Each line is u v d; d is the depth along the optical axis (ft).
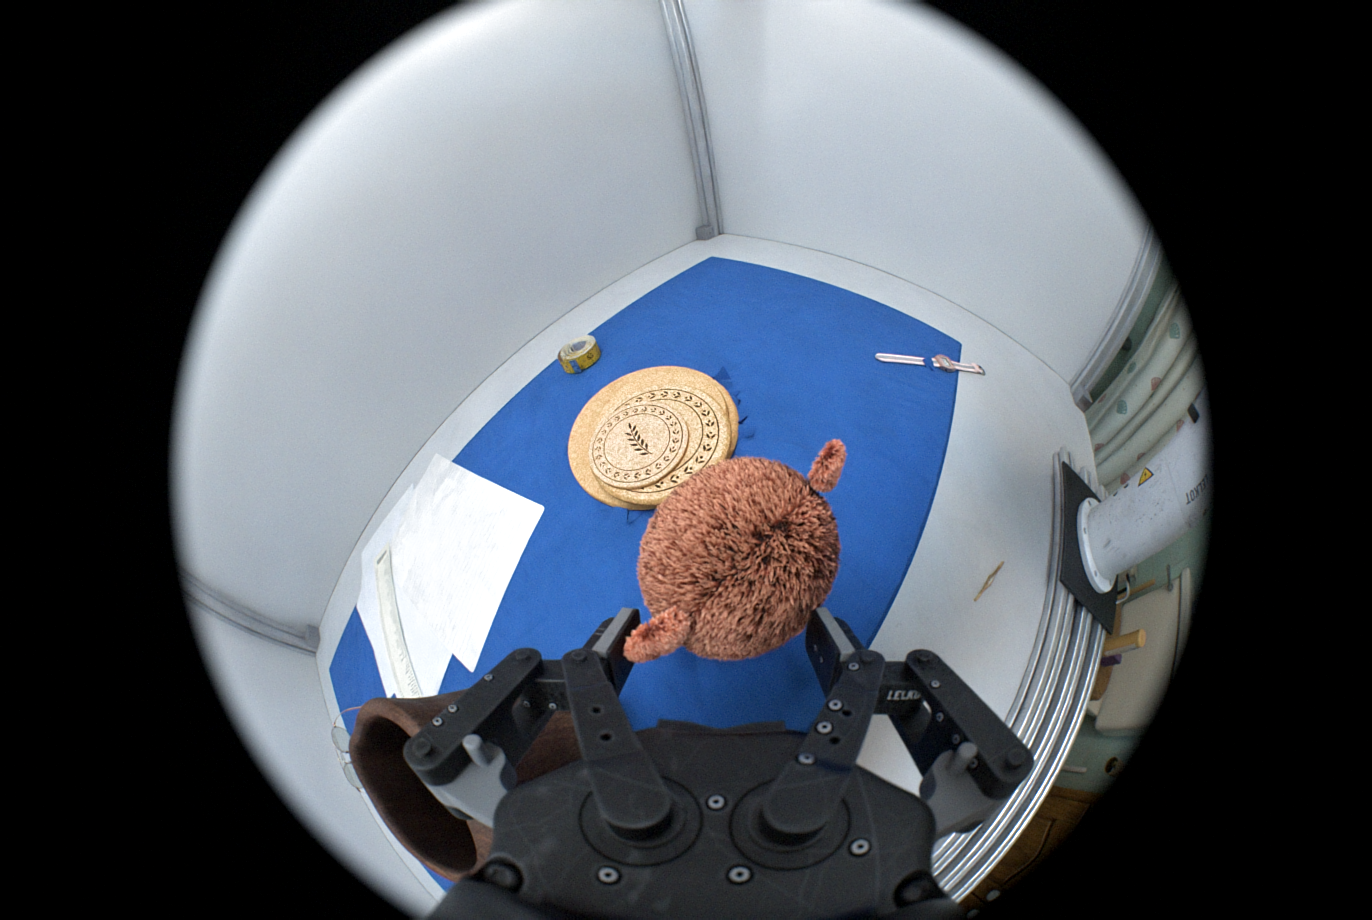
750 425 1.034
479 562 0.918
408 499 1.165
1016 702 0.352
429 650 0.743
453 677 0.696
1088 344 0.575
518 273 1.338
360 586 0.935
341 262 0.457
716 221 2.074
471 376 1.462
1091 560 0.355
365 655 0.720
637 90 0.850
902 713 0.189
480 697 0.169
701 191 1.836
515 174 0.898
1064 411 0.801
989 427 0.869
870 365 1.114
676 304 1.553
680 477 0.859
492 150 0.692
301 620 0.645
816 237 1.749
